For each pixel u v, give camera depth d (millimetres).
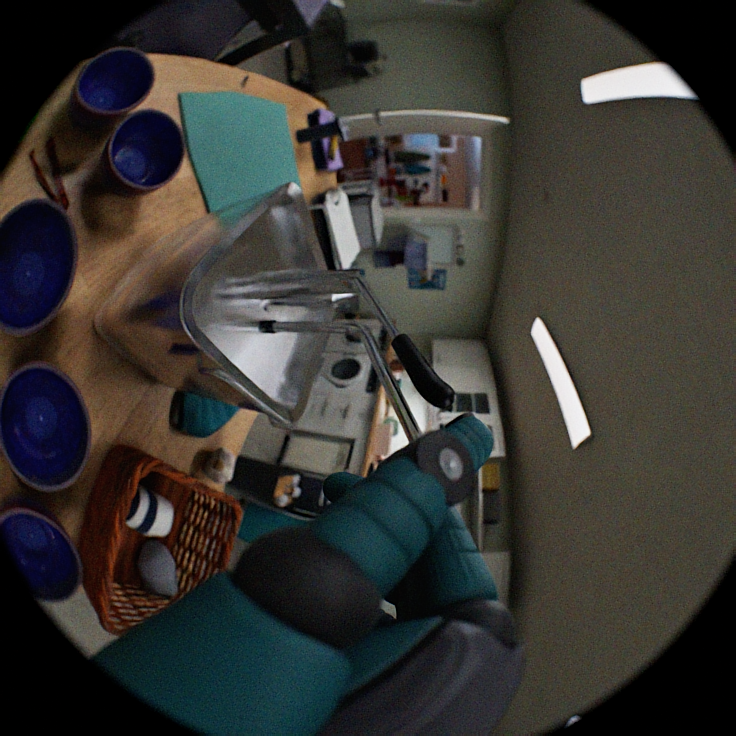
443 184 5007
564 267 1407
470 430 57
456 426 58
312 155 629
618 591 303
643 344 660
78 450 101
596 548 637
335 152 645
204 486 231
